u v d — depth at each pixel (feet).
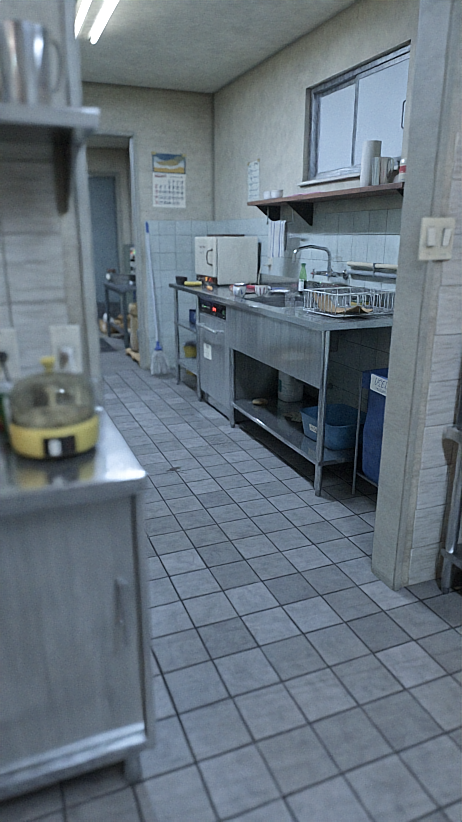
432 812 4.104
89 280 4.386
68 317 4.443
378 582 6.813
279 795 4.223
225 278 14.044
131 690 4.022
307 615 6.225
